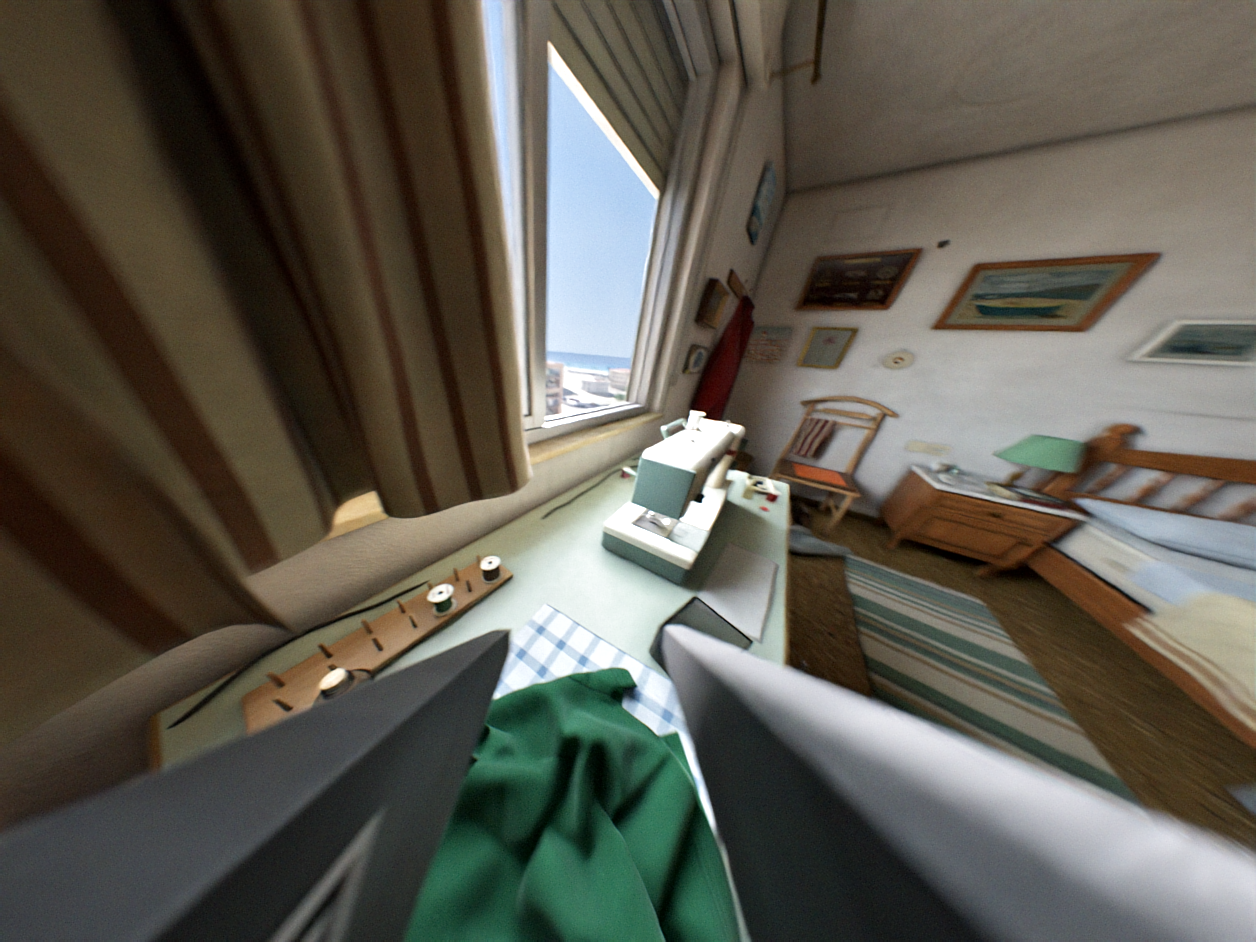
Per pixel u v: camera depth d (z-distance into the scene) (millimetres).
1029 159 1103
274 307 204
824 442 1822
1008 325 1262
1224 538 946
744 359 1881
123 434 136
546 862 185
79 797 246
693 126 705
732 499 751
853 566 1386
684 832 205
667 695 297
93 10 104
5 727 111
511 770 223
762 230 1385
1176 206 989
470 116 171
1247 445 1076
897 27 755
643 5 522
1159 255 1035
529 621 365
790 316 1680
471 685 58
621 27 515
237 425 166
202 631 156
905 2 704
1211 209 961
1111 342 1150
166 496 112
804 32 784
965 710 814
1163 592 897
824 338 1622
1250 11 668
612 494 722
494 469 301
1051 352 1236
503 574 425
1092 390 1215
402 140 171
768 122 943
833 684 856
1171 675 801
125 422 135
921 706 813
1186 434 1135
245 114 130
